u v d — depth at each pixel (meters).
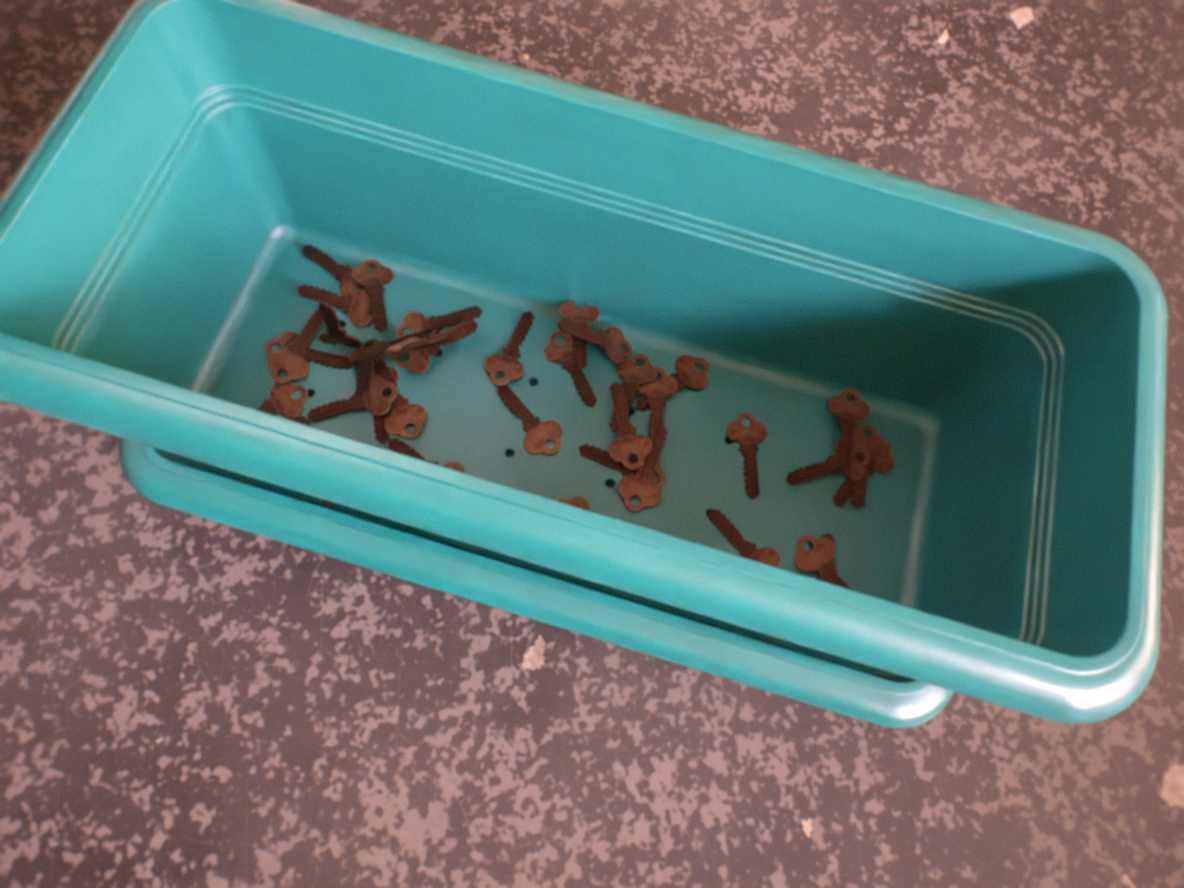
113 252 0.386
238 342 0.488
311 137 0.438
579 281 0.486
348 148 0.438
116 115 0.366
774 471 0.484
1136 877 0.428
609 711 0.438
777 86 0.600
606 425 0.486
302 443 0.305
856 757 0.439
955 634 0.296
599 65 0.595
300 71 0.401
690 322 0.491
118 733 0.417
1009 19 0.642
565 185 0.419
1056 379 0.400
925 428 0.500
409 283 0.510
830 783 0.434
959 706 0.453
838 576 0.464
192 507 0.453
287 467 0.306
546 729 0.433
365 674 0.436
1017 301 0.404
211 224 0.453
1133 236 0.576
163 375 0.446
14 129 0.539
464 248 0.489
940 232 0.377
